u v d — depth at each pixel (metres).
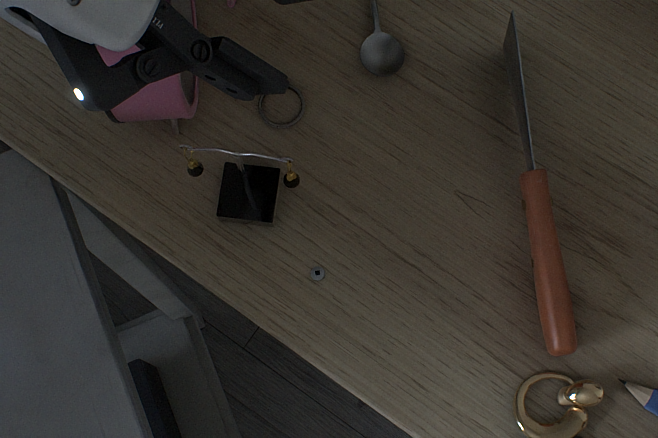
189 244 0.559
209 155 0.574
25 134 0.579
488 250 0.556
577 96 0.581
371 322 0.545
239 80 0.387
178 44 0.361
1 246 0.605
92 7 0.329
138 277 0.944
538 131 0.576
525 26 0.595
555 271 0.518
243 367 1.333
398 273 0.553
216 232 0.561
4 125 0.581
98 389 0.580
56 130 0.580
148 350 1.192
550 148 0.572
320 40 0.594
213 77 0.389
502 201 0.564
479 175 0.568
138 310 1.356
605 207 0.562
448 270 0.553
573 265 0.553
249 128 0.578
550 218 0.526
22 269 0.601
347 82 0.586
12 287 0.598
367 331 0.544
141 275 0.942
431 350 0.540
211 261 0.556
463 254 0.555
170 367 1.186
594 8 0.597
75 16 0.326
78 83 0.348
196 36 0.366
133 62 0.358
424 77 0.586
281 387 1.324
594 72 0.586
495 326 0.544
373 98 0.583
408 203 0.564
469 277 0.552
